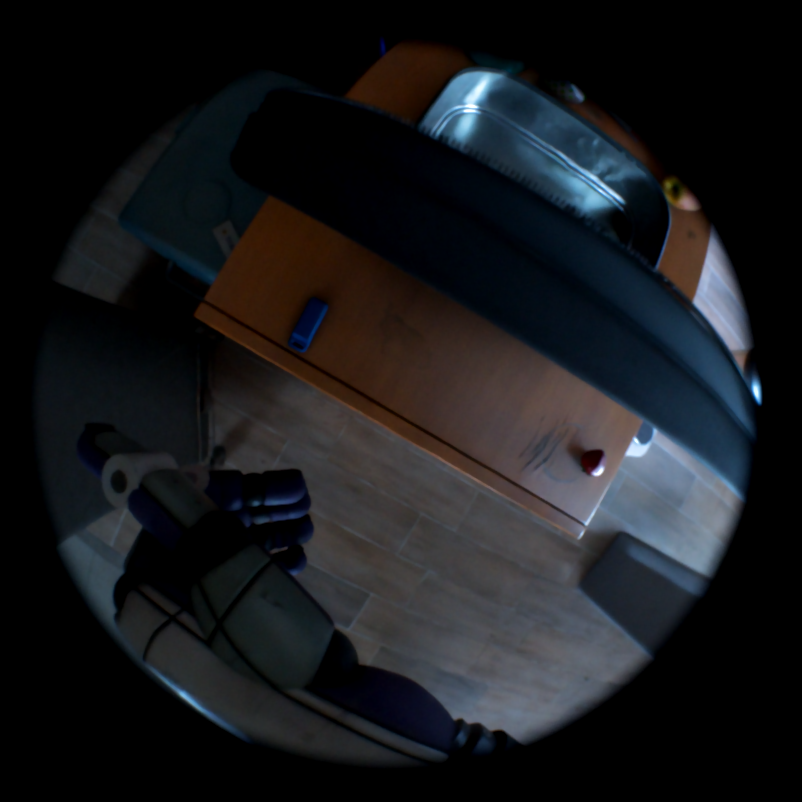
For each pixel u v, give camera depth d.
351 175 0.065
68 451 0.463
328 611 1.257
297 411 1.208
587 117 0.299
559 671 1.385
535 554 1.332
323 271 0.281
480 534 1.302
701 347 0.069
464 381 0.298
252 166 0.071
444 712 0.081
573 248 0.064
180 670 0.067
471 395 0.300
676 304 0.065
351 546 1.253
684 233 0.316
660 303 0.066
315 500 1.231
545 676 1.379
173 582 0.082
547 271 0.067
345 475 1.237
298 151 0.066
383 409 0.292
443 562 1.293
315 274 0.281
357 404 0.289
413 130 0.060
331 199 0.067
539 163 0.287
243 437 1.193
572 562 1.354
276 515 0.138
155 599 0.077
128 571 0.084
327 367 0.286
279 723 0.063
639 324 0.069
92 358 0.525
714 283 1.372
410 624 1.294
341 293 0.284
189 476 0.116
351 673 0.080
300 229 0.278
